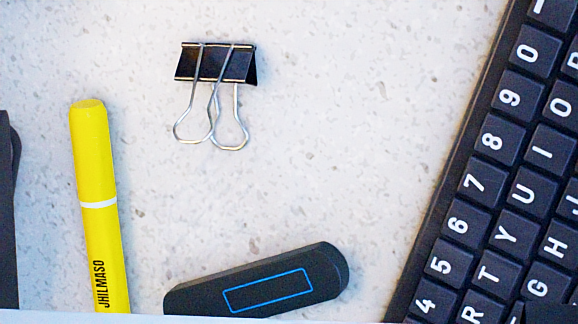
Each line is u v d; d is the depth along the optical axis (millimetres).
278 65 606
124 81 638
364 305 626
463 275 583
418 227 604
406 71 584
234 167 630
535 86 547
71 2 636
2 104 668
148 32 625
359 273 622
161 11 620
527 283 573
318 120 607
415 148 593
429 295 592
